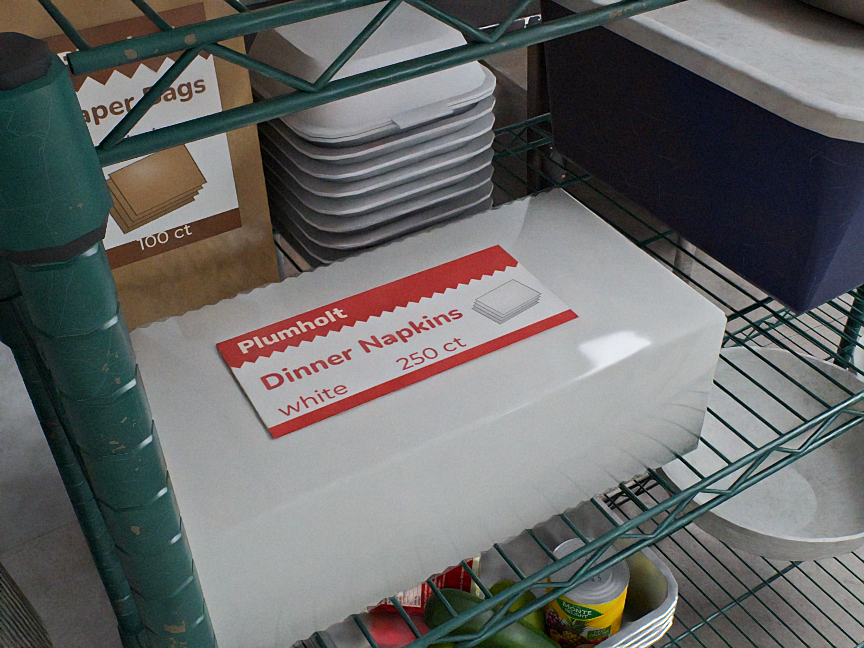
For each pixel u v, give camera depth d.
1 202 0.243
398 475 0.463
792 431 0.614
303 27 0.657
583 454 0.538
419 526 0.496
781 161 0.630
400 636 0.971
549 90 0.838
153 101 0.263
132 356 0.303
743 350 1.200
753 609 1.549
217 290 0.684
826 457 1.171
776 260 0.681
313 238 0.675
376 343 0.518
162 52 0.257
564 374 0.498
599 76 0.762
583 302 0.546
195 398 0.489
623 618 0.982
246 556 0.439
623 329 0.526
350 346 0.516
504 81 2.481
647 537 0.580
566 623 0.905
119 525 0.333
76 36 0.255
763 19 0.657
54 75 0.238
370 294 0.551
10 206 0.244
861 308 1.548
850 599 1.561
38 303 0.272
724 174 0.686
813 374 1.189
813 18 0.657
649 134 0.741
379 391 0.489
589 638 0.909
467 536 0.524
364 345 0.516
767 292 0.711
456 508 0.503
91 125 0.568
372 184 0.649
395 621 0.985
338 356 0.510
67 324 0.276
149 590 0.357
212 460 0.457
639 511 1.708
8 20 0.514
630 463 0.569
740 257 0.715
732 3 0.680
